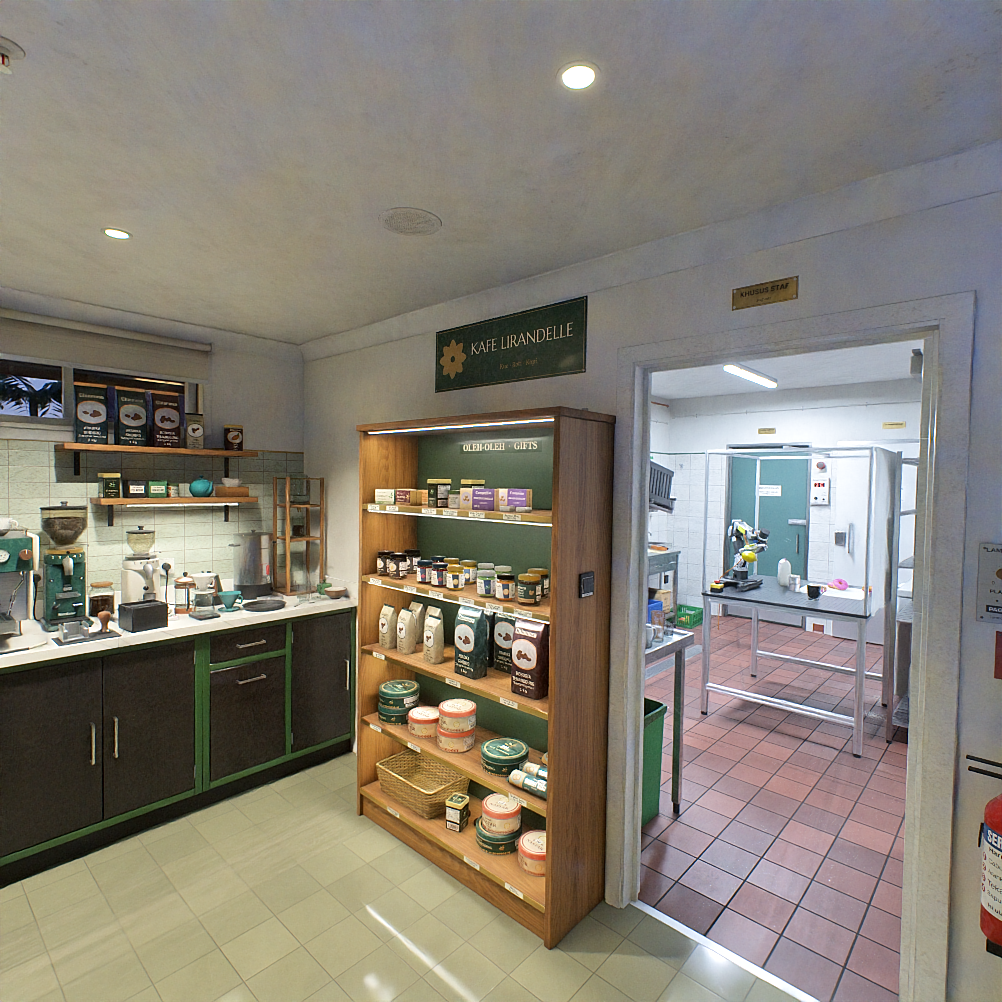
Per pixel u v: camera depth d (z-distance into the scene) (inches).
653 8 40.13
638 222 73.01
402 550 114.67
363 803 109.81
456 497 93.81
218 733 111.50
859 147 56.20
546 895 79.15
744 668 200.97
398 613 114.48
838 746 142.13
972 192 58.19
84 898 87.40
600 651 85.68
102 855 97.27
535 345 96.59
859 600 151.96
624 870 86.72
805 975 75.71
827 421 247.61
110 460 117.59
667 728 150.81
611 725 87.05
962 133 53.78
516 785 84.37
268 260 87.86
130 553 120.76
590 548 82.80
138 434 116.16
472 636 91.29
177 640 105.57
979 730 58.73
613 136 54.97
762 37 42.58
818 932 83.00
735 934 82.34
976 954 59.18
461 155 58.58
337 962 76.51
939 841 60.53
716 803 115.87
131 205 70.72
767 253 71.78
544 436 94.77
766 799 117.66
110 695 98.14
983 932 55.42
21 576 94.16
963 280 59.07
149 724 102.66
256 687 116.69
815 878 94.34
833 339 67.22
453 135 55.21
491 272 91.35
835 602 148.83
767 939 81.55
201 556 131.10
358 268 90.56
